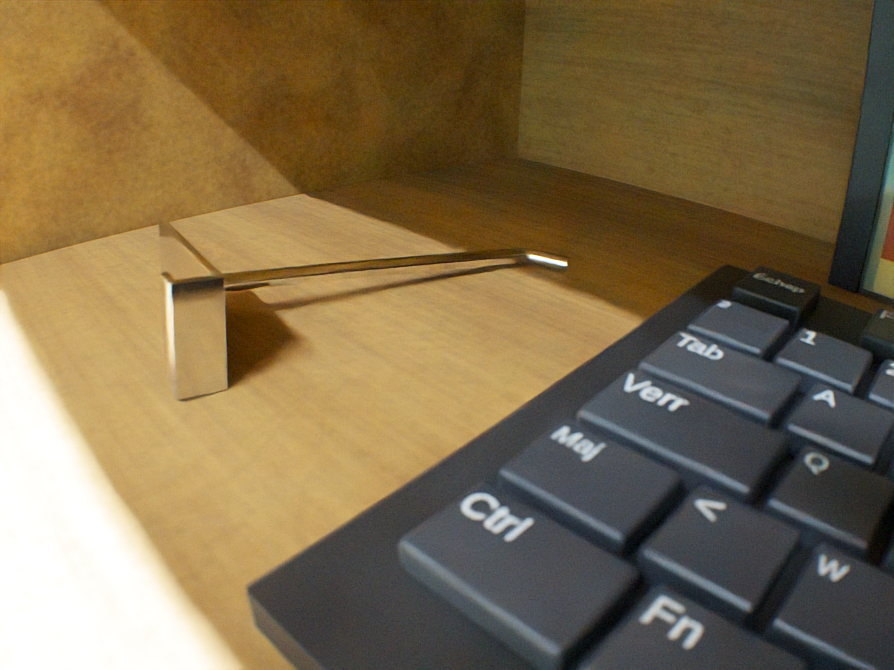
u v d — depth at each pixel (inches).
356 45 11.28
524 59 14.19
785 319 5.39
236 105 10.17
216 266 8.27
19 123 7.87
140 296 7.37
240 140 10.46
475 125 13.98
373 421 5.29
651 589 3.21
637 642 2.69
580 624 2.80
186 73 9.38
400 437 5.10
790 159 10.66
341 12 10.80
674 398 4.25
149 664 3.08
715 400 4.29
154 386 5.61
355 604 3.21
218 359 5.44
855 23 8.98
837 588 2.81
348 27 11.02
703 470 3.66
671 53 11.67
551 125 14.25
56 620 3.24
